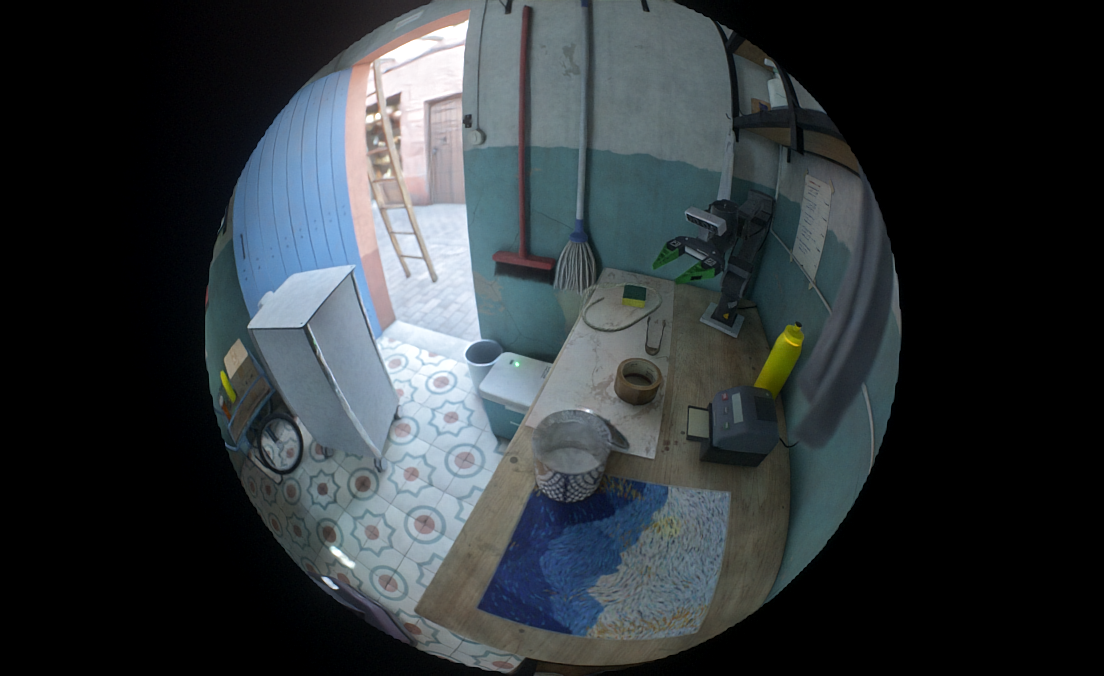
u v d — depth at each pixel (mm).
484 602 307
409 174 4920
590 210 1142
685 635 210
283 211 1043
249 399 877
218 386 761
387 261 3215
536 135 1029
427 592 304
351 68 891
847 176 290
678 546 383
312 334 817
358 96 1173
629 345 798
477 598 313
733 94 607
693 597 290
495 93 957
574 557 385
